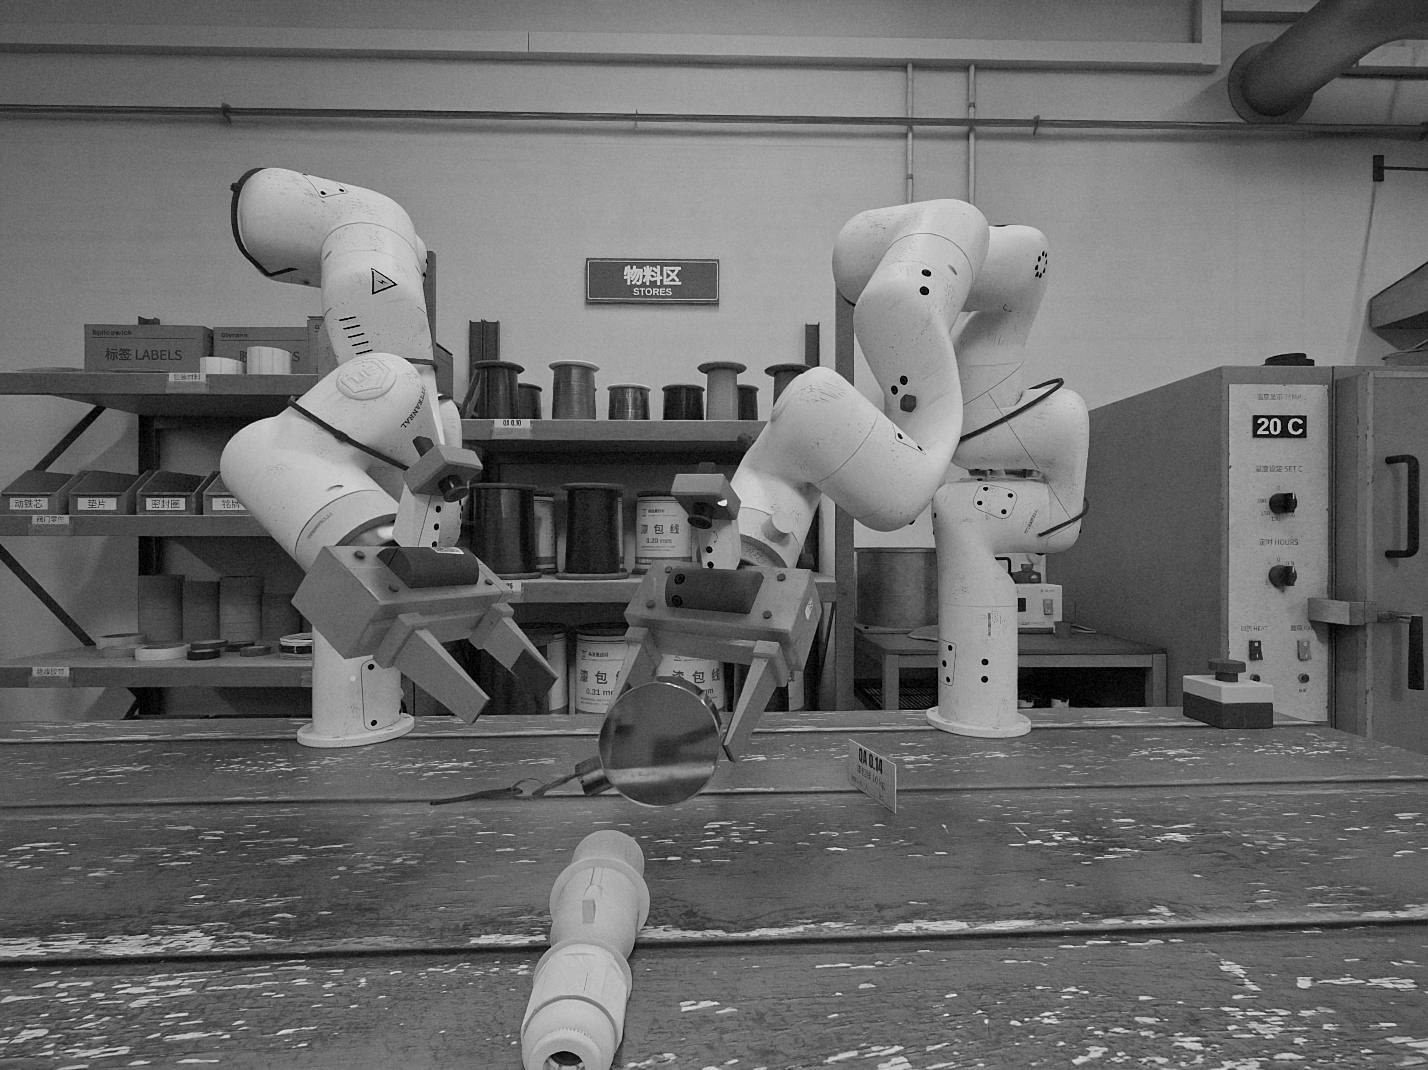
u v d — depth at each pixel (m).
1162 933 0.405
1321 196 2.089
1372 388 1.297
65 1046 0.313
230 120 1.993
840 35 2.056
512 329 2.036
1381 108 2.093
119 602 2.012
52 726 0.850
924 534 2.064
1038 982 0.360
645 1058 0.307
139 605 1.979
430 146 2.030
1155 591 1.560
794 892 0.451
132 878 0.469
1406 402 1.300
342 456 0.480
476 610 0.479
